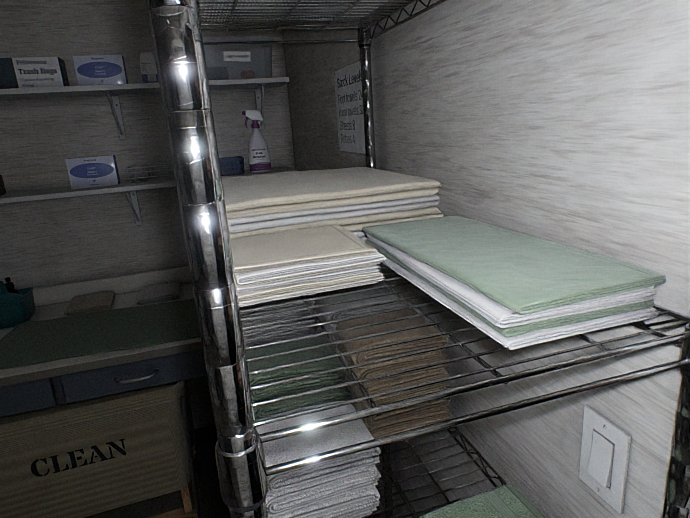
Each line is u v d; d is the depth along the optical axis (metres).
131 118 2.067
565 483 0.704
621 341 0.567
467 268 0.502
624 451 0.580
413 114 1.010
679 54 0.452
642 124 0.500
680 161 0.466
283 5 0.876
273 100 2.223
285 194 0.767
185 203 0.266
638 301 0.455
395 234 0.682
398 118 1.086
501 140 0.733
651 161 0.496
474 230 0.672
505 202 0.746
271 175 1.070
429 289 0.553
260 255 0.601
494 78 0.728
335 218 0.781
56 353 1.614
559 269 0.486
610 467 0.604
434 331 0.910
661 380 0.522
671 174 0.477
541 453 0.750
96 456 1.696
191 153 0.257
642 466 0.564
